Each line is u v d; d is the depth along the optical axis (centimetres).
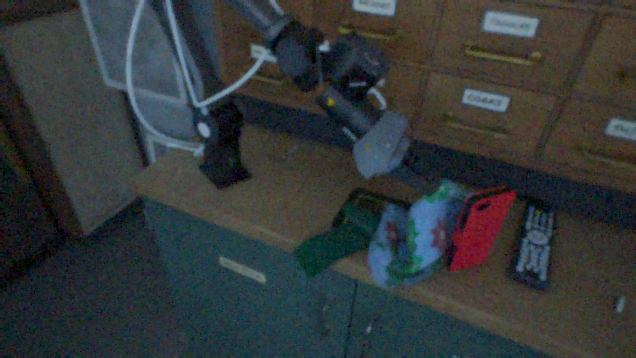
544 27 58.5
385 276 60.7
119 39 127.7
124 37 125.2
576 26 56.8
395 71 71.8
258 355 100.9
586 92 60.7
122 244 166.0
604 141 63.3
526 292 60.7
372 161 52.5
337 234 67.9
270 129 96.6
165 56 122.2
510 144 70.0
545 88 63.0
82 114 142.7
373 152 52.2
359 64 48.7
